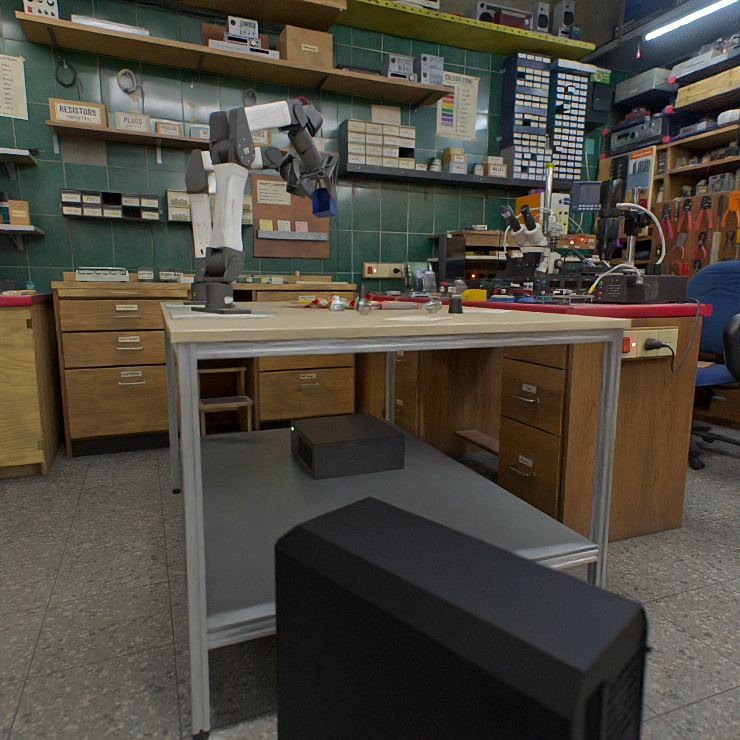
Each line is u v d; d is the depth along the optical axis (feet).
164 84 9.899
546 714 1.792
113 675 4.064
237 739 3.502
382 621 2.299
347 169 10.817
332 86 10.786
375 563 2.417
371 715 2.415
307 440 6.072
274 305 6.427
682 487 6.464
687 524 6.645
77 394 8.708
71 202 9.154
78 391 8.707
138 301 8.841
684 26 11.362
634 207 6.753
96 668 4.138
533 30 12.161
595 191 11.791
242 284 9.433
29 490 7.592
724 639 4.535
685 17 10.733
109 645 4.390
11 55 9.032
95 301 8.610
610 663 1.959
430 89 10.844
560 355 5.698
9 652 4.330
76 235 9.720
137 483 7.838
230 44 9.412
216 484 5.756
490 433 9.429
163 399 9.208
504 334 3.858
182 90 10.021
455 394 9.039
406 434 7.684
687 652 4.365
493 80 12.357
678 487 6.438
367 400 10.768
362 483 5.799
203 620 3.367
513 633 1.950
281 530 4.698
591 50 12.115
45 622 4.691
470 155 12.414
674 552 5.952
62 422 9.962
